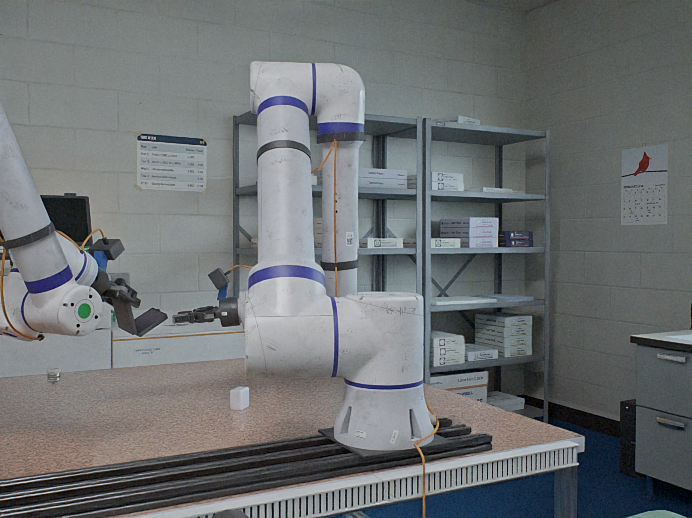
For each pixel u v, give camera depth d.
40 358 2.438
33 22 3.248
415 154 4.286
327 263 1.639
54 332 1.335
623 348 4.020
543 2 4.472
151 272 3.535
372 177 3.659
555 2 4.454
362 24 4.087
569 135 4.363
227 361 2.435
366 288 4.141
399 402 1.307
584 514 2.922
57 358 2.465
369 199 4.137
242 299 1.740
